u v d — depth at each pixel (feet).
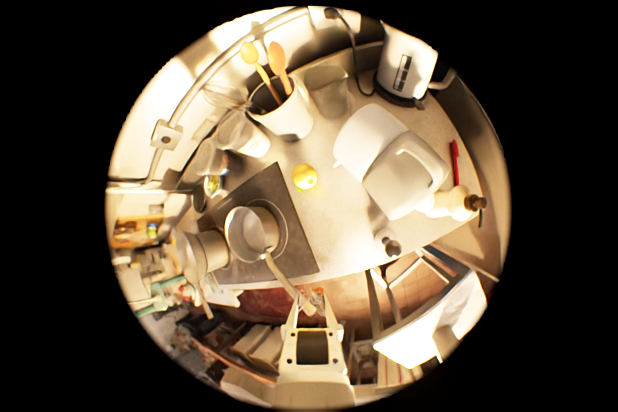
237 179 1.479
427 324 0.771
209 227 1.710
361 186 1.048
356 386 1.485
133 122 0.431
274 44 0.307
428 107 0.760
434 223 0.842
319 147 1.146
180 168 1.493
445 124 0.719
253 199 1.386
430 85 0.576
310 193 1.191
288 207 1.251
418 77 0.500
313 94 0.768
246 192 1.417
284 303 4.768
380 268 3.628
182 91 0.593
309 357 0.247
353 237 1.084
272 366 2.530
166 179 1.470
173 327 7.012
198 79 0.561
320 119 1.127
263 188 1.337
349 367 2.202
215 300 2.330
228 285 1.672
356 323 3.867
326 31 0.529
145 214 1.782
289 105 0.732
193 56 0.370
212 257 1.312
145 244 3.030
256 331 4.466
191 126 1.015
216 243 1.431
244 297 5.565
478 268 0.967
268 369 2.714
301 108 0.852
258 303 5.269
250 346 3.432
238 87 0.899
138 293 2.187
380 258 1.011
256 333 4.308
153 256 3.182
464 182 0.705
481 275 2.102
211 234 1.472
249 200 1.405
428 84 0.581
